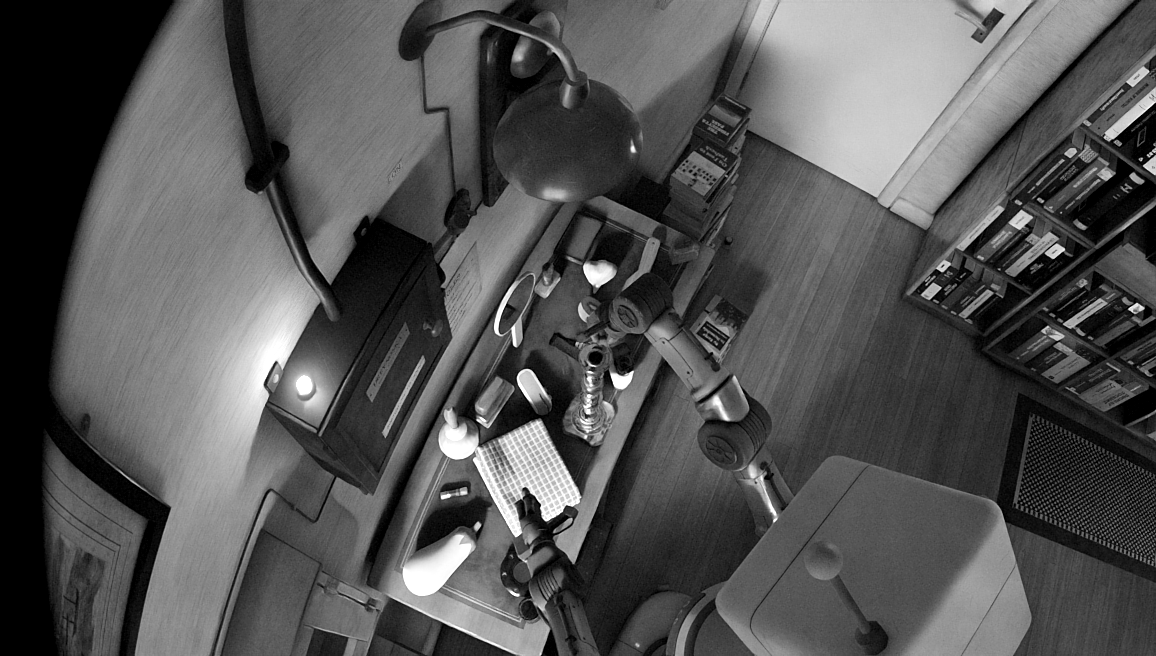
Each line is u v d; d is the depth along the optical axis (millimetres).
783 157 2761
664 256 1457
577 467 1267
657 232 1461
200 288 348
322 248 549
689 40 1708
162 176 229
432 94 628
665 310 894
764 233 2633
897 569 536
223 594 522
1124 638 3009
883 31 2179
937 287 2745
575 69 568
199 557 454
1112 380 2938
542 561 870
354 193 566
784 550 573
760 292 2566
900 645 493
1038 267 2507
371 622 910
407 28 486
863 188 2899
